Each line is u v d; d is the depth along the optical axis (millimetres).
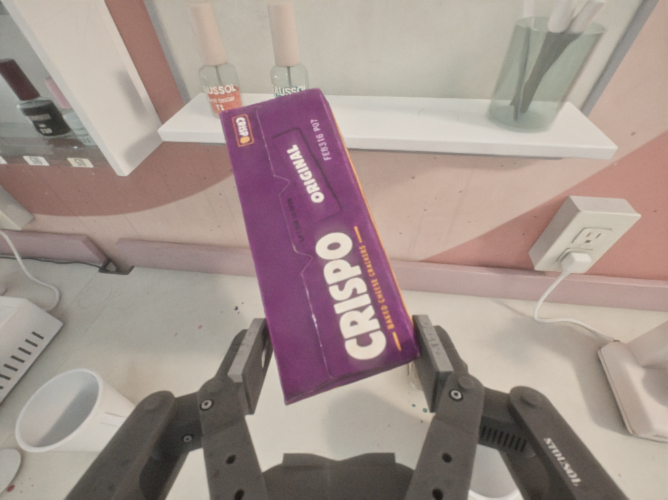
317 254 136
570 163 344
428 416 399
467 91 288
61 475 361
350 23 258
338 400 415
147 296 542
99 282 566
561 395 412
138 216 509
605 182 356
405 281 517
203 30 223
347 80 294
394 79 288
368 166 380
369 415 401
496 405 94
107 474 74
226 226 501
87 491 70
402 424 393
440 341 124
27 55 309
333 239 138
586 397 409
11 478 353
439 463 69
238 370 107
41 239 557
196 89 318
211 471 69
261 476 68
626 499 65
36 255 604
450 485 65
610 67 256
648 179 347
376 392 421
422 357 121
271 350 143
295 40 226
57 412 348
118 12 284
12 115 367
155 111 354
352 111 275
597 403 404
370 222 143
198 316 511
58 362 460
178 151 398
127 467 75
